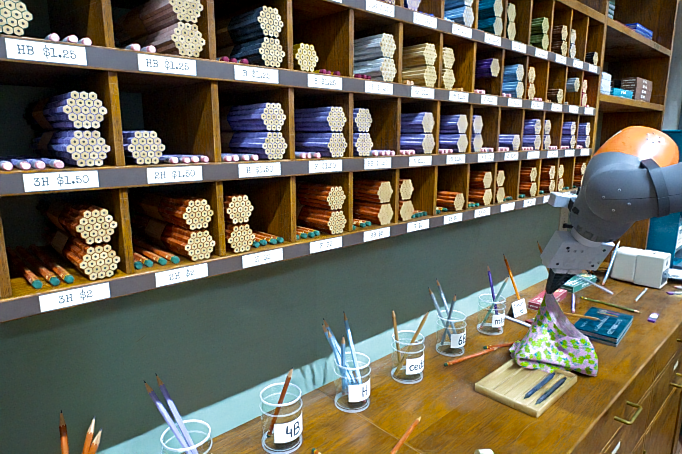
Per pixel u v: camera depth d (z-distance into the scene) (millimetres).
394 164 686
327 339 847
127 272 445
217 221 505
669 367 1419
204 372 746
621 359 1052
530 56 932
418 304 1131
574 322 1263
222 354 765
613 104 1358
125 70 414
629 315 1245
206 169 481
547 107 1010
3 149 524
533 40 974
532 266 1559
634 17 1691
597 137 1806
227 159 500
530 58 956
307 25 653
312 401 884
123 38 552
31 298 389
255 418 830
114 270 459
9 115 523
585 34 1111
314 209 646
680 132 1684
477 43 805
